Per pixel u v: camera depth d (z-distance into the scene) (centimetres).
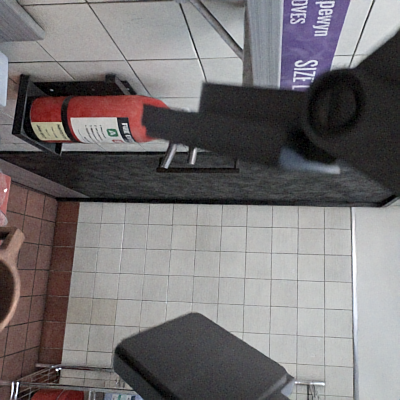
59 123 77.9
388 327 193.3
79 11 59.1
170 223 215.0
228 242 209.7
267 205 210.7
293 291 201.3
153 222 216.1
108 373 202.9
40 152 131.2
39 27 62.1
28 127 79.0
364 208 205.7
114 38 65.7
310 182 164.8
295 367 194.2
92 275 213.9
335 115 5.3
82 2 57.2
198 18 59.7
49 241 216.9
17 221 189.4
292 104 6.2
